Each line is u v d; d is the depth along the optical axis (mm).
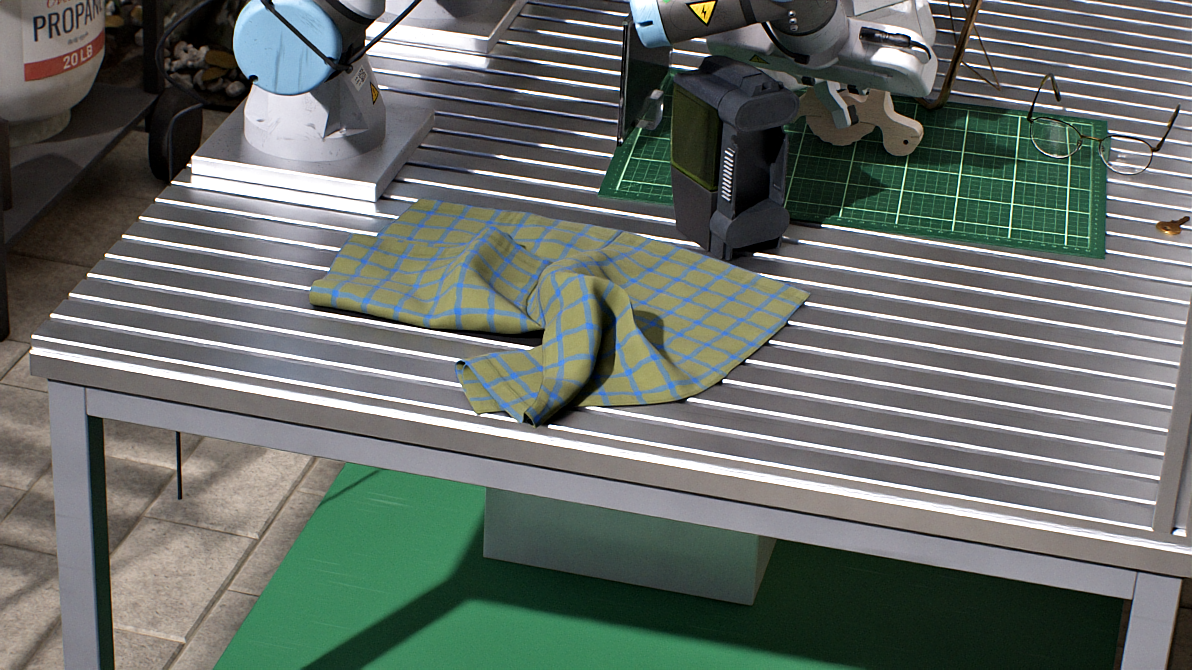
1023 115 2662
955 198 2490
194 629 3103
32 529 3258
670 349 2216
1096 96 2719
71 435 2232
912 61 2351
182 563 3214
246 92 4386
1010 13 2901
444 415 2126
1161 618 2060
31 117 3818
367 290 2246
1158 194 2527
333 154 2454
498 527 2816
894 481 2061
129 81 4404
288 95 2306
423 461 2158
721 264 2352
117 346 2180
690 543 2767
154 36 3998
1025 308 2315
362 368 2171
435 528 2882
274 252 2335
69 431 2230
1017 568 2070
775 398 2161
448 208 2419
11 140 3858
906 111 2655
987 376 2209
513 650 2697
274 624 2714
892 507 2061
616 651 2705
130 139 4223
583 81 2683
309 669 2652
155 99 4030
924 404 2164
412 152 2515
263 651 2673
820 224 2436
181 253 2325
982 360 2232
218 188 2438
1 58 3740
